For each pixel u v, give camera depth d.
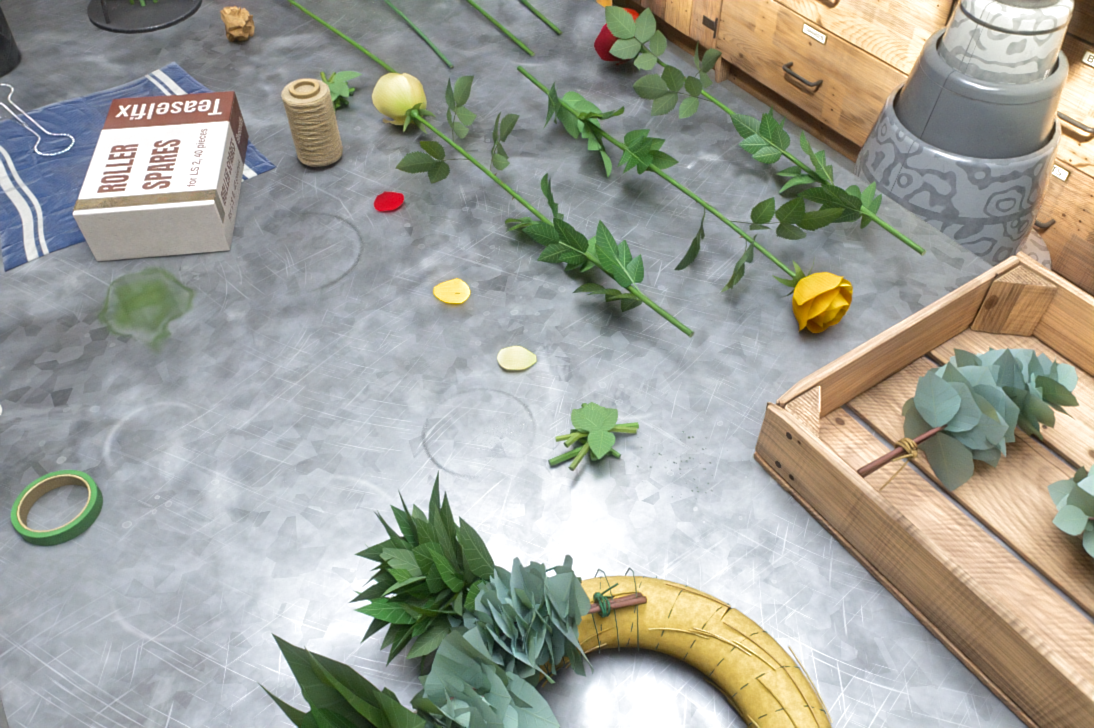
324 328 0.850
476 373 0.811
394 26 1.223
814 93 2.435
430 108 1.093
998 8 1.495
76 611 0.663
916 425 0.730
